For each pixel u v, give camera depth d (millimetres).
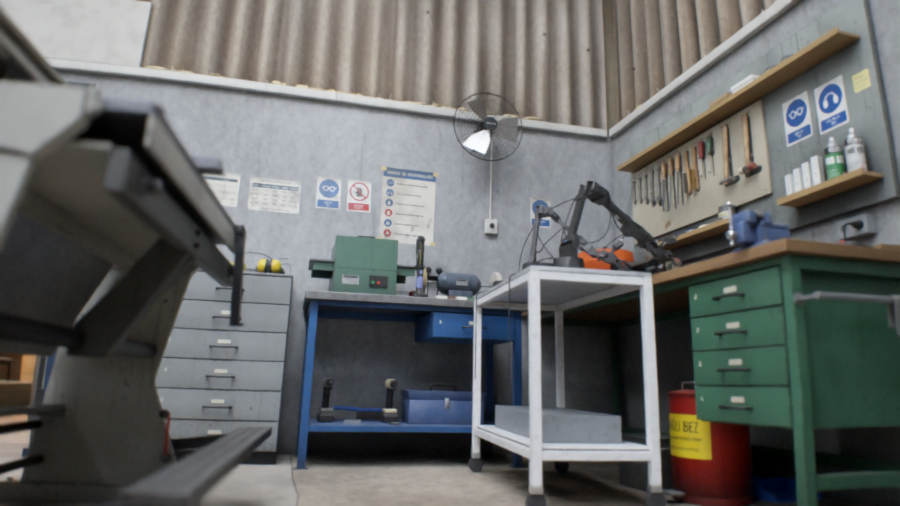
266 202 3654
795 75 2633
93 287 1954
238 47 3870
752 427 2782
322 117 3862
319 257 3660
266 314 3079
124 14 3697
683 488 2260
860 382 1841
